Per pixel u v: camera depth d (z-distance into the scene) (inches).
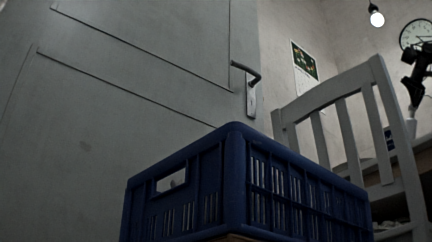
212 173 20.36
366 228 26.57
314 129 41.48
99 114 35.28
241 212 17.75
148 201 24.35
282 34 78.48
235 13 57.93
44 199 28.18
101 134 34.46
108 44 39.73
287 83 70.68
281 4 85.55
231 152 19.46
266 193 20.04
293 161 22.62
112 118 36.01
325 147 39.63
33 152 29.34
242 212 17.80
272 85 66.58
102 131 34.67
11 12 33.33
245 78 51.72
